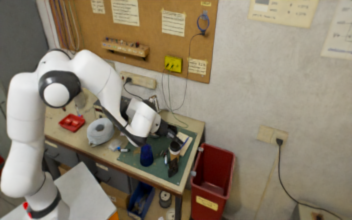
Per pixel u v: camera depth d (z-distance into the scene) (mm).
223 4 1034
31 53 1550
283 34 990
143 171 1101
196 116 1426
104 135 1223
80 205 1009
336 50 933
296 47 994
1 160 2132
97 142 1221
